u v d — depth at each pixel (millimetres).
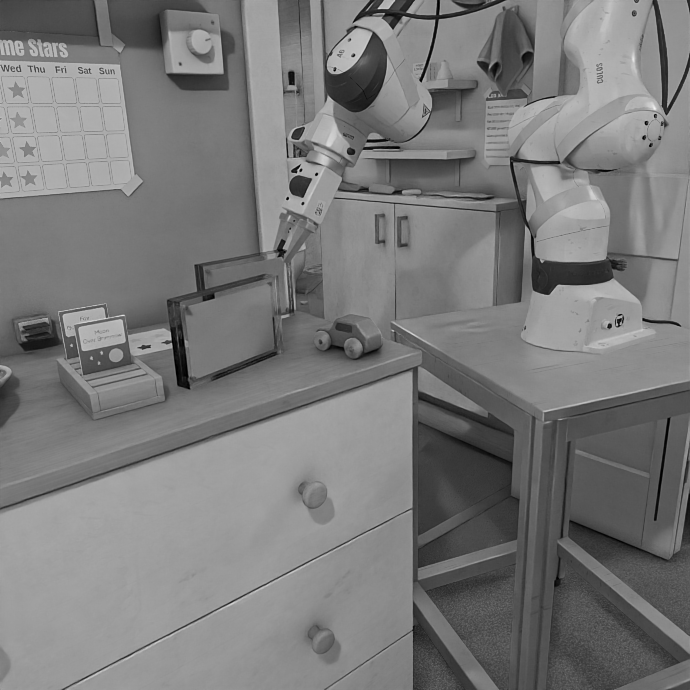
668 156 1404
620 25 909
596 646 1376
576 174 1023
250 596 784
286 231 1044
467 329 1159
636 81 904
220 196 1081
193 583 726
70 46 887
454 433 2325
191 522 706
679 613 1460
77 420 691
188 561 715
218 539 734
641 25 921
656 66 1378
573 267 998
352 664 939
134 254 1011
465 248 1925
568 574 1600
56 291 950
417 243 2078
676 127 1379
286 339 939
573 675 1306
